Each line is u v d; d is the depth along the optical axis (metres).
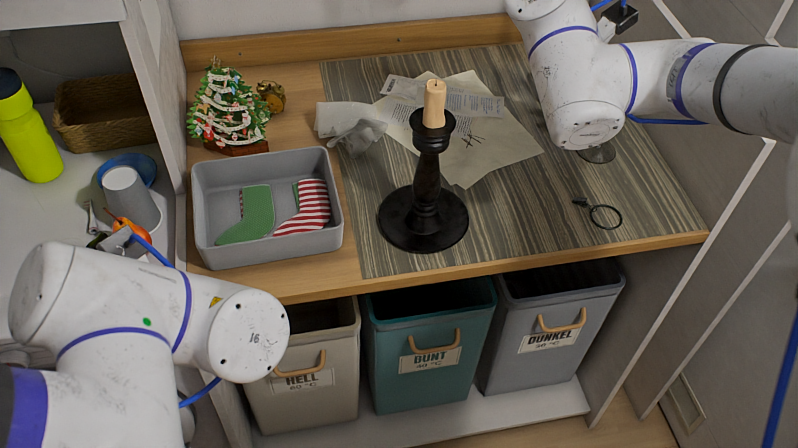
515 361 1.697
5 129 1.157
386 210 1.192
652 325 1.444
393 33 1.466
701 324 1.525
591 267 1.654
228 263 1.090
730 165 1.118
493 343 1.643
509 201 1.226
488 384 1.786
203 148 1.288
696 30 1.400
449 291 1.864
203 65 1.430
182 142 1.249
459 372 1.680
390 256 1.135
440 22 1.470
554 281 1.897
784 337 1.373
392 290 2.018
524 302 1.458
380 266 1.121
